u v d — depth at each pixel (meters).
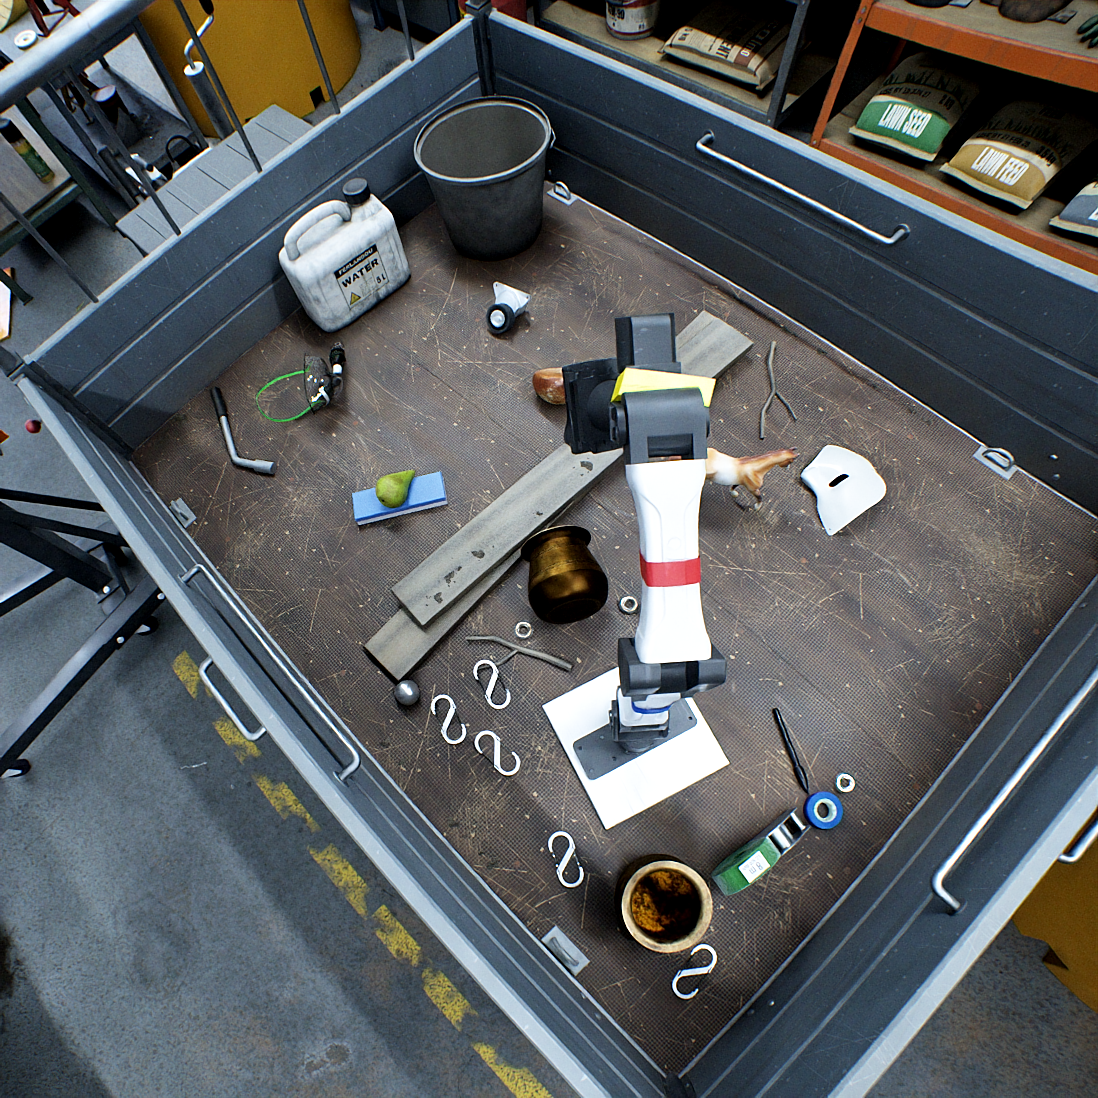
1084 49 1.413
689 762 0.980
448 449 1.238
